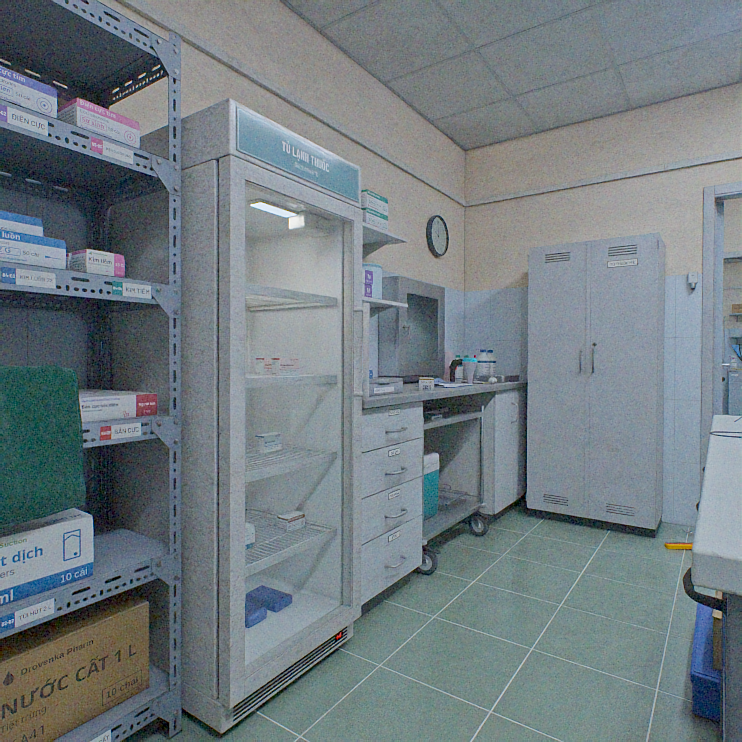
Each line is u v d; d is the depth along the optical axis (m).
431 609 2.133
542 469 3.324
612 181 3.460
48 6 1.243
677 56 2.796
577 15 2.465
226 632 1.365
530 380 3.364
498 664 1.750
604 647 1.856
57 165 1.429
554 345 3.274
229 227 1.346
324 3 2.389
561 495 3.256
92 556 1.240
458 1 2.372
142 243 1.578
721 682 1.401
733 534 0.452
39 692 1.182
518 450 3.480
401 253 3.285
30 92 1.120
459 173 3.993
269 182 1.458
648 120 3.334
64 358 1.606
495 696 1.584
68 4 1.169
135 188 1.537
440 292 3.416
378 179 3.058
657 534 3.059
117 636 1.331
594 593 2.284
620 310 3.053
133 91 1.539
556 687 1.629
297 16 2.466
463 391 2.658
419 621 2.035
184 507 1.466
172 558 1.400
